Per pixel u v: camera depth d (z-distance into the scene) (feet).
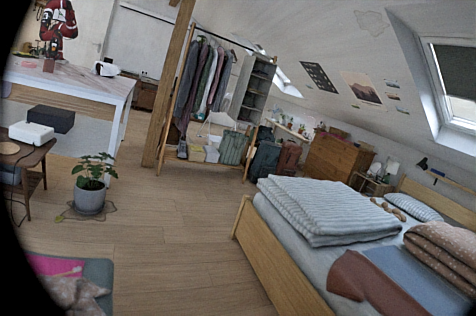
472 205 6.938
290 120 16.488
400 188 9.076
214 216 6.727
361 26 5.600
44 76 4.924
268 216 5.088
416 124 7.476
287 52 10.034
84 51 13.135
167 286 4.021
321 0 5.805
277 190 5.132
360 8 5.114
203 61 7.373
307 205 4.635
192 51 7.289
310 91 12.088
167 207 6.377
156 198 6.600
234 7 9.814
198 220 6.296
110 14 13.047
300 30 7.791
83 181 4.446
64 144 6.027
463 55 4.757
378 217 5.102
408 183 8.839
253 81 9.678
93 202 4.884
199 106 7.998
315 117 14.362
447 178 7.802
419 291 3.563
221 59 7.660
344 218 4.499
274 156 9.861
